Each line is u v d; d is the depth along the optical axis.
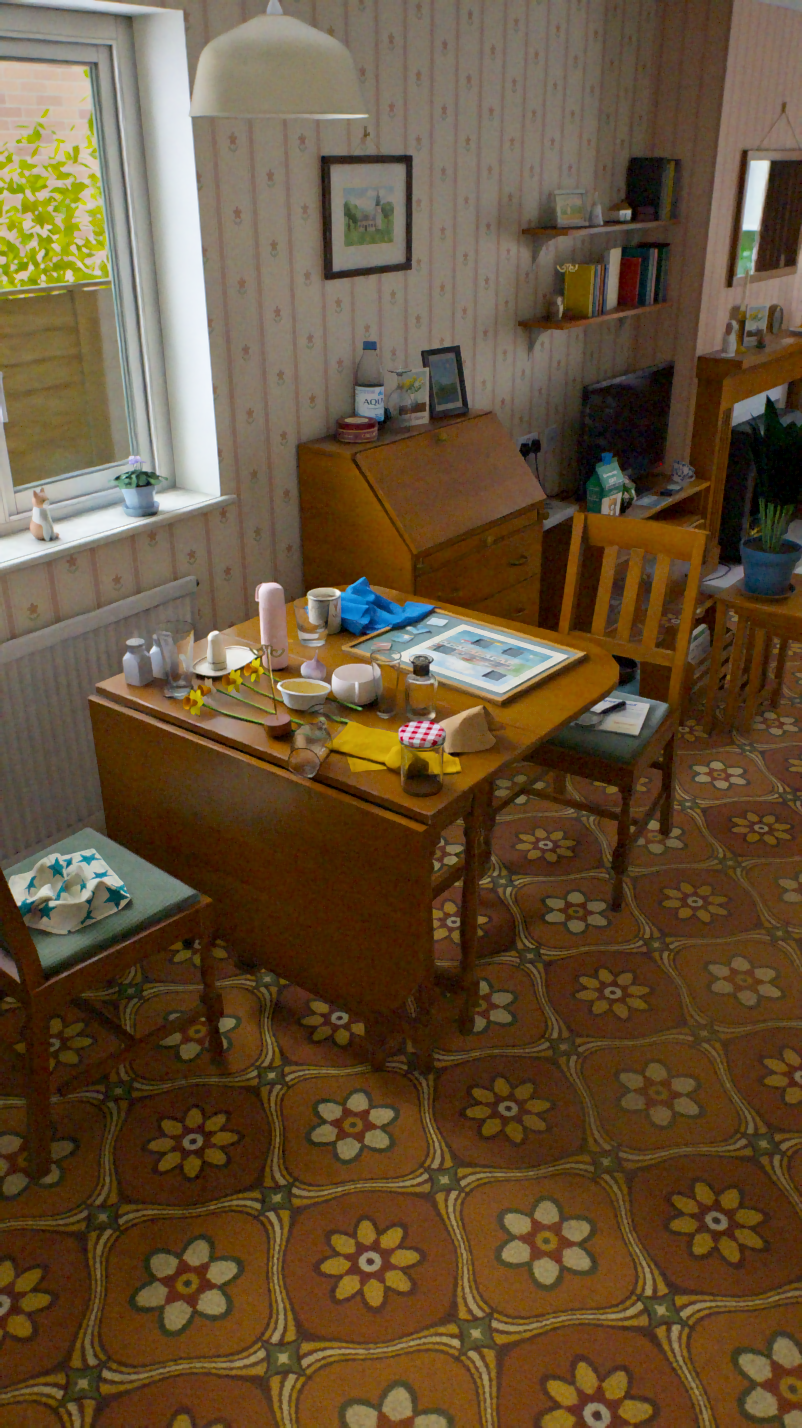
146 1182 2.204
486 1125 2.328
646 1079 2.440
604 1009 2.641
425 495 3.359
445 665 2.564
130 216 2.931
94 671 2.927
